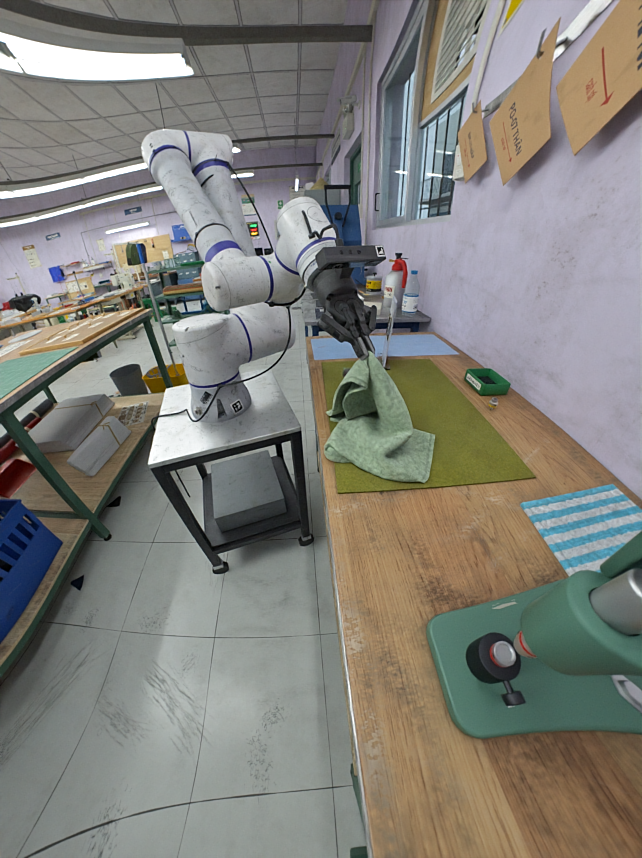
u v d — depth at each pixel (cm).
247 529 98.3
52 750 57.5
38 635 77.3
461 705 18.7
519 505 38.2
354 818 48.8
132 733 59.2
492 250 70.2
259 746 58.2
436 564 32.1
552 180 45.8
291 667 76.0
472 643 22.2
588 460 44.6
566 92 38.3
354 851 45.7
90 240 551.0
